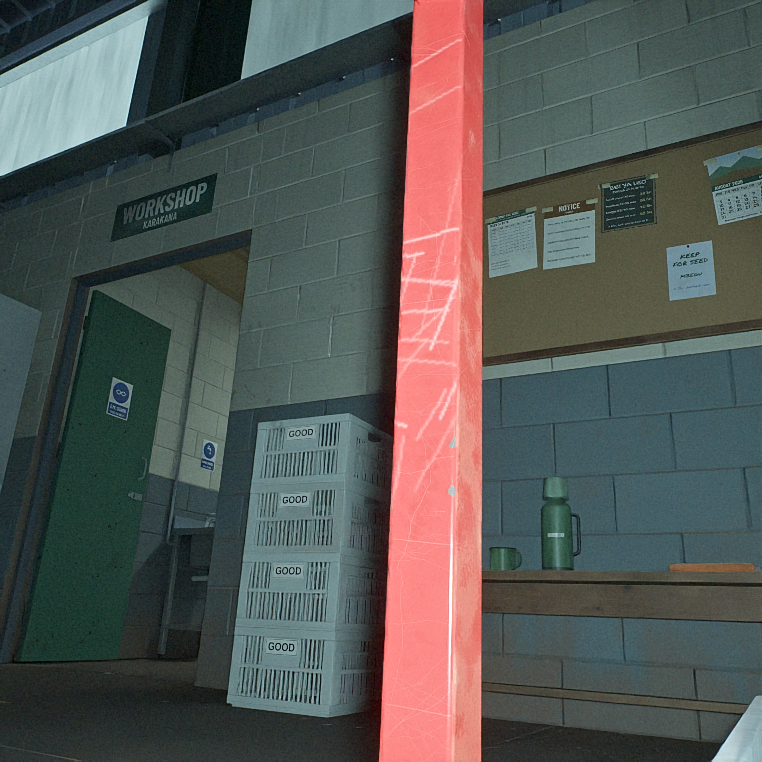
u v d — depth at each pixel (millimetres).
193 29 4748
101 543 4194
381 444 2656
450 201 427
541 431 2565
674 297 2472
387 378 2960
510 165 3007
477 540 383
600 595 2103
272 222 3608
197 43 4528
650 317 2493
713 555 2175
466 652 353
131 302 4905
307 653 2243
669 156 2654
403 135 3358
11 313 4144
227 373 5710
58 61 5559
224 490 3188
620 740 1979
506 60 3202
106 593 4188
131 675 3303
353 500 2417
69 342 4204
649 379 2439
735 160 2526
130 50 5065
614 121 2832
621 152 2772
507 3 3173
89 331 4282
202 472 5322
